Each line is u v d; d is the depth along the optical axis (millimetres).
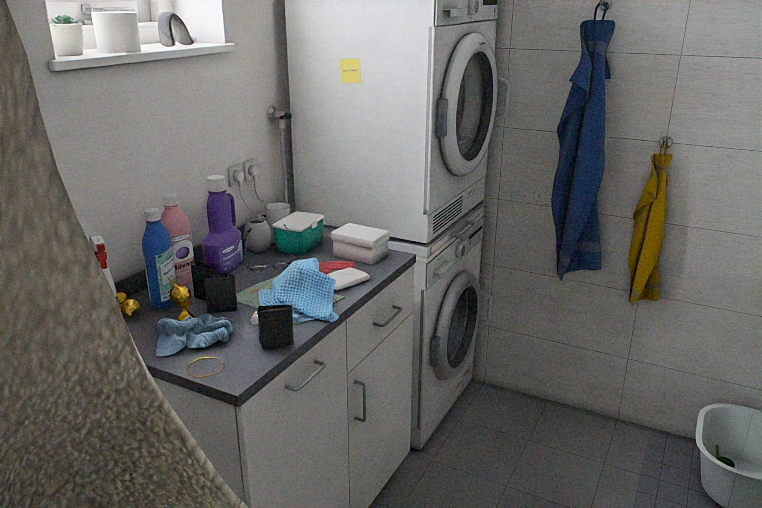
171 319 1591
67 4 1771
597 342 2690
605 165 2432
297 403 1607
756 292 2334
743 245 2301
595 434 2668
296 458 1653
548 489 2372
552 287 2701
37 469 181
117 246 1772
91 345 159
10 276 127
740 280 2345
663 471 2457
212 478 192
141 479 196
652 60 2237
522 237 2689
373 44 2053
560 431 2686
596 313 2649
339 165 2270
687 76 2204
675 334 2525
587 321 2679
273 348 1554
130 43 1694
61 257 134
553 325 2759
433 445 2603
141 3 1988
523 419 2762
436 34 1961
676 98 2242
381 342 2002
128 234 1799
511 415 2788
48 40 1486
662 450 2570
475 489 2372
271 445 1533
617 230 2493
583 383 2785
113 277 1779
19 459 174
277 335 1549
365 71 2099
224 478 1511
